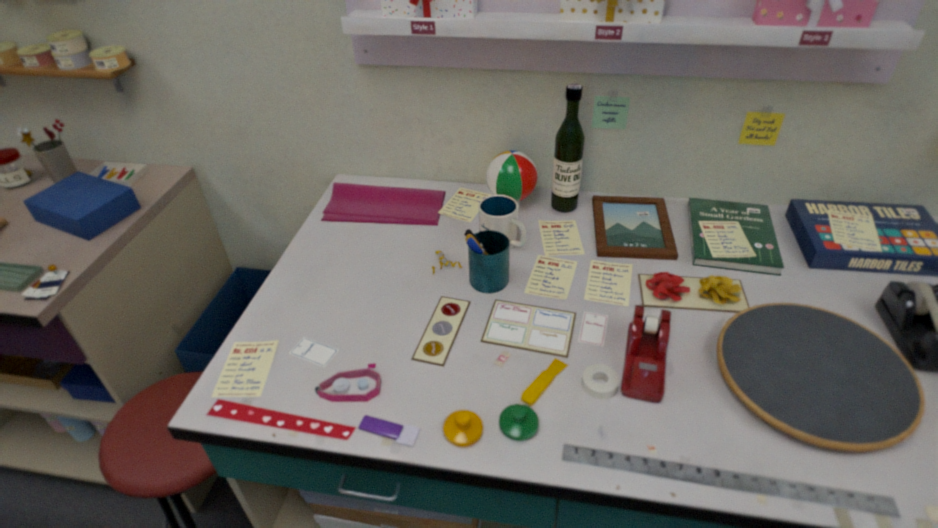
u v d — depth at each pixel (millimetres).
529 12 1182
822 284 1151
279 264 1258
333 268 1241
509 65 1260
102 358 1357
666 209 1336
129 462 1227
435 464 880
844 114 1208
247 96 1443
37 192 1539
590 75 1253
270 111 1459
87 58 1399
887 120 1200
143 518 1783
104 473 1221
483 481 872
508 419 917
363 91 1377
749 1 1097
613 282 1176
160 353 1555
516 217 1228
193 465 1217
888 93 1166
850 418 881
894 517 794
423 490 985
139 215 1439
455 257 1255
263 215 1688
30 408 1571
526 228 1326
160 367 1561
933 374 975
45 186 1561
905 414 883
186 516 1313
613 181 1407
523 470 867
